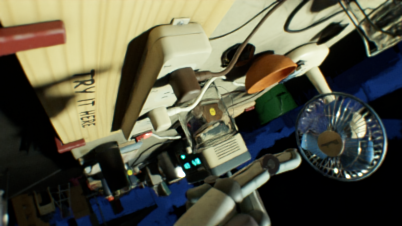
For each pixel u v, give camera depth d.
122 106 0.356
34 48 0.141
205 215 0.132
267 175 0.163
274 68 0.417
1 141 1.841
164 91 0.270
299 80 6.553
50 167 3.559
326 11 0.379
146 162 1.634
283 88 3.043
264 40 0.392
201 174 0.944
